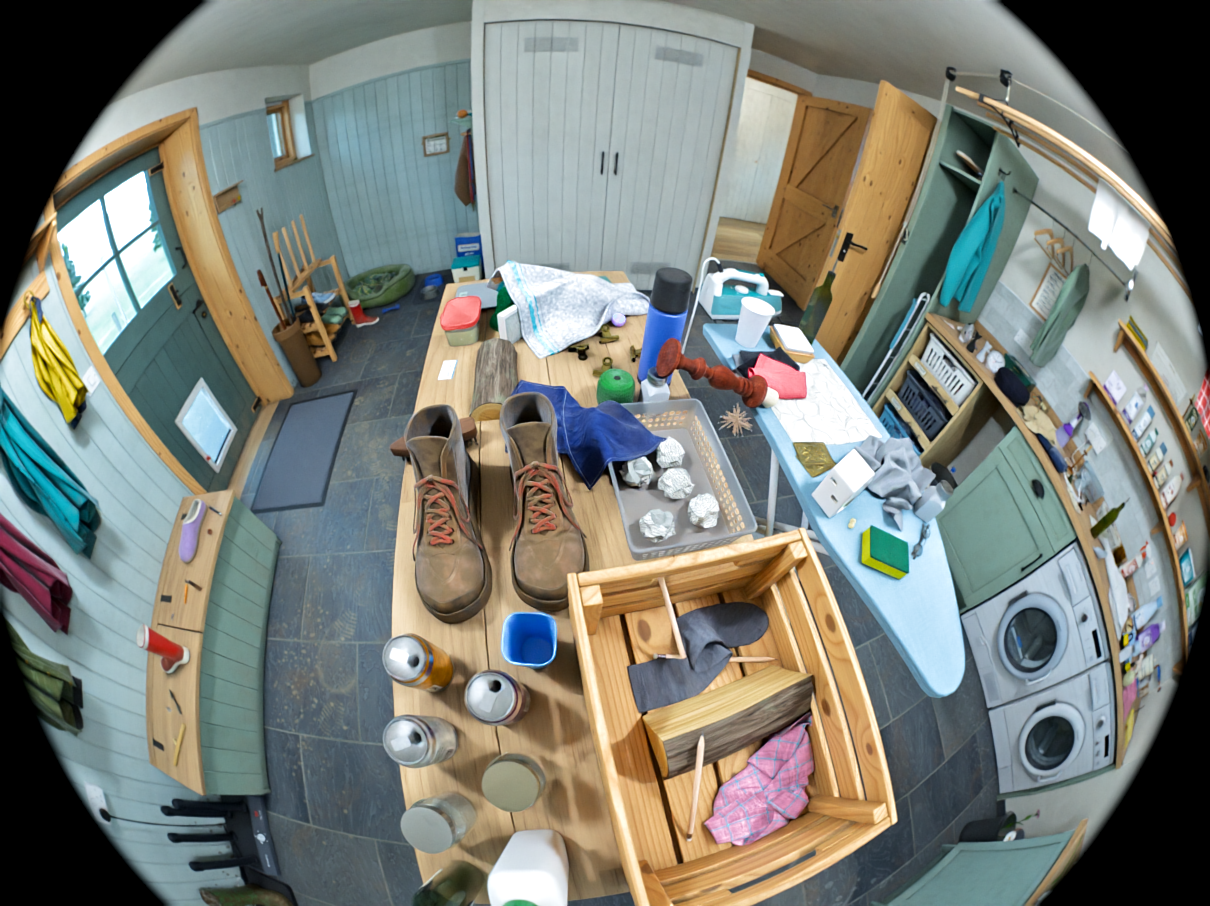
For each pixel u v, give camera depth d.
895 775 0.913
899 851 0.657
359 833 0.736
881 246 1.556
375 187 2.208
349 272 2.750
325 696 1.045
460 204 2.579
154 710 0.441
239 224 1.155
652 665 0.471
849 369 2.149
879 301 1.676
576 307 0.914
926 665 0.446
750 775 0.369
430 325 2.458
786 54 1.472
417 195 2.398
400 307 2.628
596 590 0.383
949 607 0.509
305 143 1.540
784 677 0.415
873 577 0.553
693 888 0.228
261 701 0.941
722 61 1.363
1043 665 0.696
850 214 1.412
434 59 1.448
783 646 0.474
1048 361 0.916
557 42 1.215
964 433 1.523
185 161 0.533
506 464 0.677
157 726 0.411
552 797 0.367
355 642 1.203
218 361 1.422
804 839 0.258
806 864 0.201
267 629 1.145
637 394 0.807
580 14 1.040
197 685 0.594
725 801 0.346
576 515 0.624
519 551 0.522
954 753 0.898
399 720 0.321
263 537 1.239
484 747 0.400
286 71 0.837
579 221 2.310
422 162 2.173
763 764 0.372
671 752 0.339
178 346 1.050
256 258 1.410
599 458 0.626
